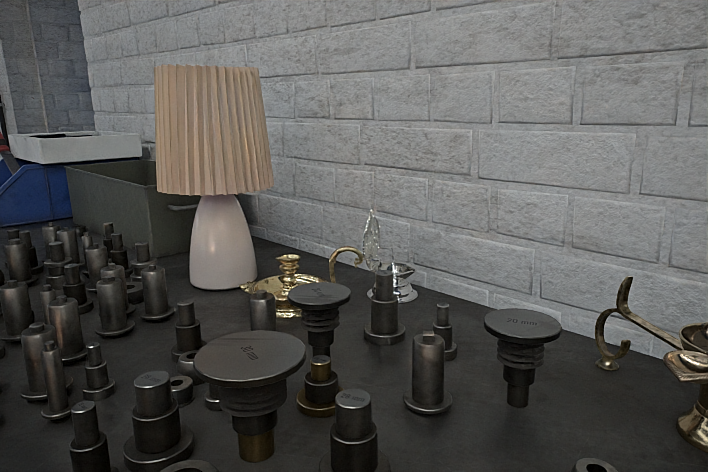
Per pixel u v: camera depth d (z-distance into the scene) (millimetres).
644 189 614
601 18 615
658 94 586
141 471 444
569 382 575
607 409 526
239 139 789
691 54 562
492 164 747
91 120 2720
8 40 2466
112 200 1139
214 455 467
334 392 527
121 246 930
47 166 1355
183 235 1075
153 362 633
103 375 558
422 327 715
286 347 455
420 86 813
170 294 852
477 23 726
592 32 625
